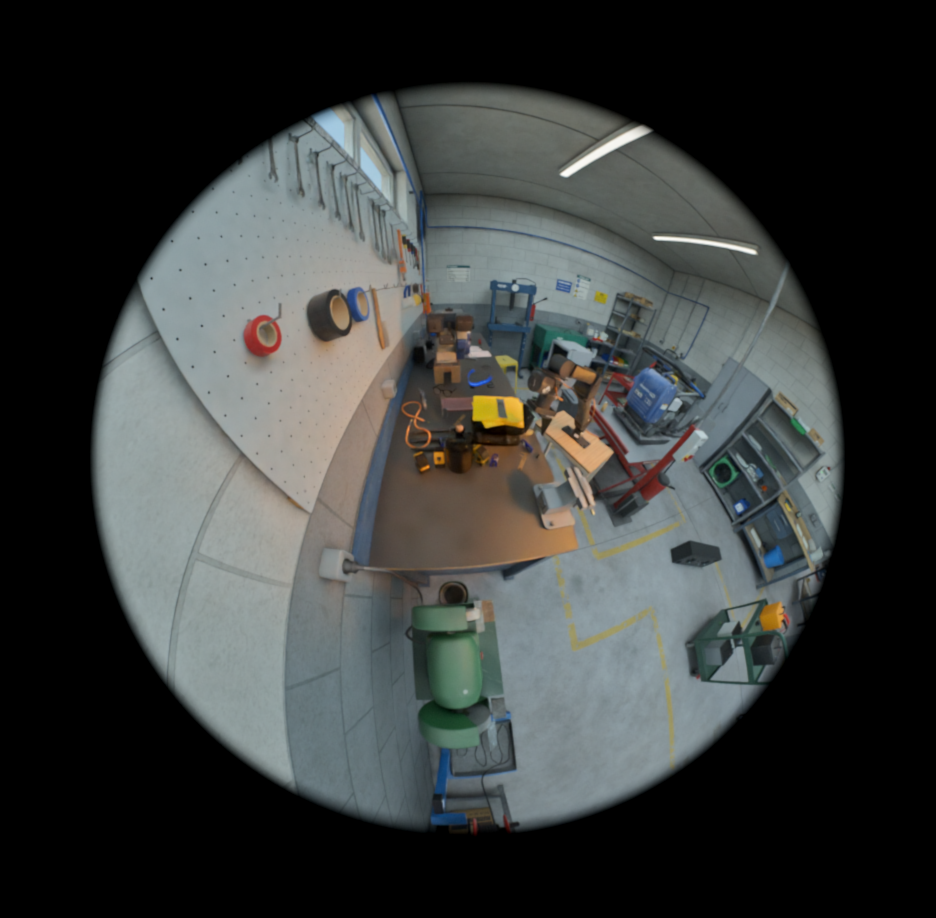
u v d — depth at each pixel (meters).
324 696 0.164
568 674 0.754
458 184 0.990
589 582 1.195
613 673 0.683
